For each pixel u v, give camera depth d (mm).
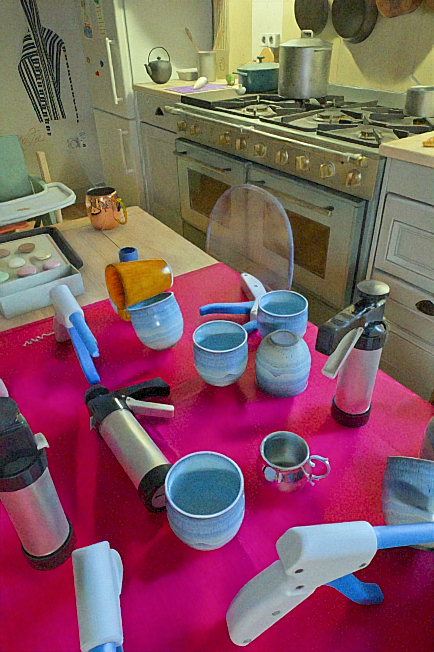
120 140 2944
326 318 1903
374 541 397
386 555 517
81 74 3329
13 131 3252
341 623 462
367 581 495
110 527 555
